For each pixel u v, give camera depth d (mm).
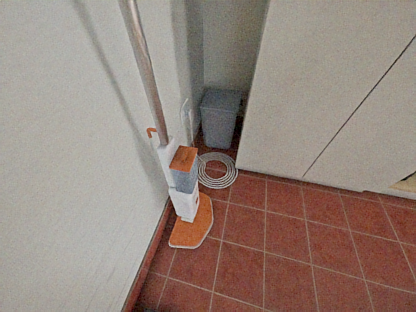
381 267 747
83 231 367
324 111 619
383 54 466
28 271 275
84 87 308
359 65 495
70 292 365
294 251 787
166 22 542
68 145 298
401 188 859
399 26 420
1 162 218
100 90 343
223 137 1109
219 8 839
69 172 310
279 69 552
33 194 260
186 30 706
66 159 300
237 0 802
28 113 236
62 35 260
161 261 769
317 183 1010
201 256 780
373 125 615
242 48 942
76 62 286
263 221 877
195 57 880
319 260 764
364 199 947
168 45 581
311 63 519
